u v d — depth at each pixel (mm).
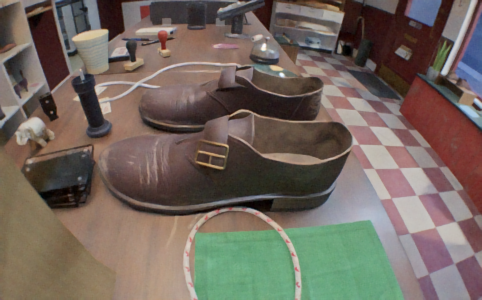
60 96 409
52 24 1775
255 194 234
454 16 1714
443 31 1931
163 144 237
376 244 220
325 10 3282
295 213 250
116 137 322
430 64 2240
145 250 204
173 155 223
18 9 1026
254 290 184
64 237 116
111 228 216
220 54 610
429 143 1997
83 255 136
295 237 225
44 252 96
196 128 337
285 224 239
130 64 493
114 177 228
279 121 248
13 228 76
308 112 308
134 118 360
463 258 1056
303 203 241
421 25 2262
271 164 202
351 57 3883
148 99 334
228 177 214
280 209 247
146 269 191
